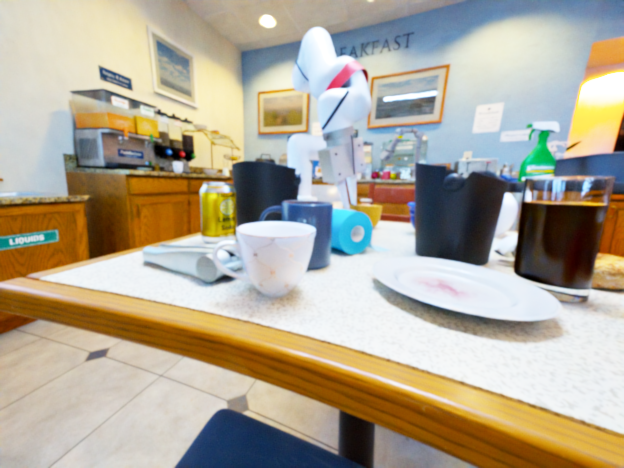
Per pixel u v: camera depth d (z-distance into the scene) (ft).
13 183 6.136
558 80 8.928
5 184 6.039
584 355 0.731
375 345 0.696
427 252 1.449
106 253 6.693
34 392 3.755
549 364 0.682
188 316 0.810
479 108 9.664
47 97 6.551
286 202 1.358
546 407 0.557
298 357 0.645
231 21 10.685
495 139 9.603
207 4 9.837
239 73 12.930
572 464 0.477
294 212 1.199
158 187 6.822
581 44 8.698
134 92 8.300
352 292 1.005
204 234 1.604
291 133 12.460
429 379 0.593
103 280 1.093
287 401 3.489
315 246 1.212
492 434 0.510
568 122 8.939
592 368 0.685
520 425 0.511
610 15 8.464
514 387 0.598
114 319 0.857
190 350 0.760
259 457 1.292
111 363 4.197
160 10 9.034
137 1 8.360
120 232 6.425
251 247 0.848
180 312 0.833
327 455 1.319
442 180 1.331
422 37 10.097
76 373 4.035
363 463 1.863
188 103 10.020
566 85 8.878
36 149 6.415
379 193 4.680
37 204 5.064
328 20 10.396
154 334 0.804
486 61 9.494
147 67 8.653
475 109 9.718
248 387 3.691
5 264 4.787
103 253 6.733
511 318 0.761
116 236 6.492
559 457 0.482
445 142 10.141
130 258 1.373
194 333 0.751
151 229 6.738
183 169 9.296
